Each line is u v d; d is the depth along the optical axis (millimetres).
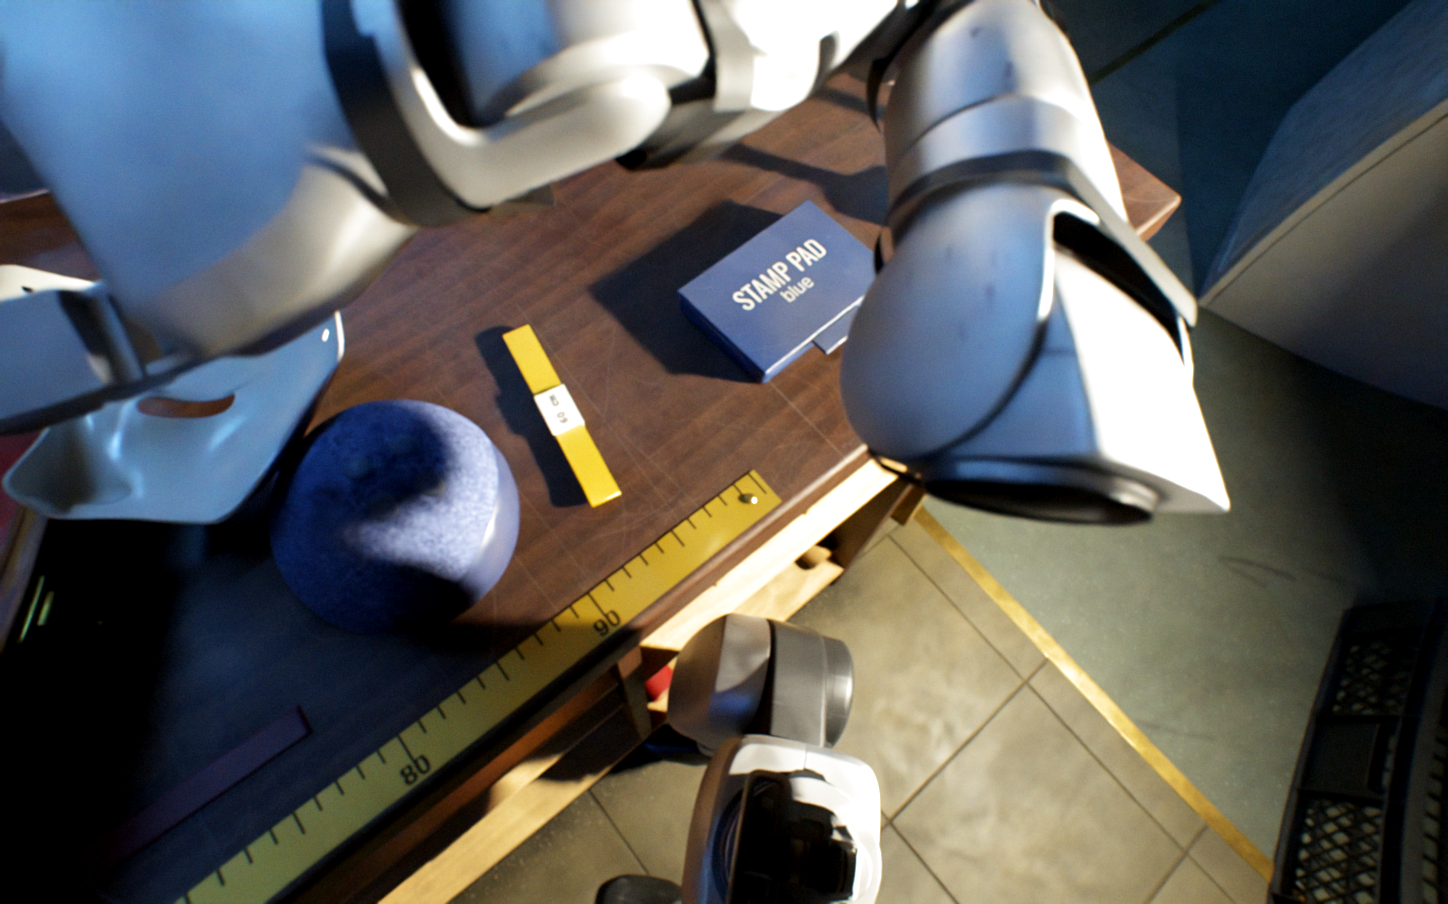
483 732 317
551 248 434
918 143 223
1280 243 1425
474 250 431
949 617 1287
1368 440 1489
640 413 389
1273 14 2083
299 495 272
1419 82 1336
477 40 155
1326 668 1276
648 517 364
